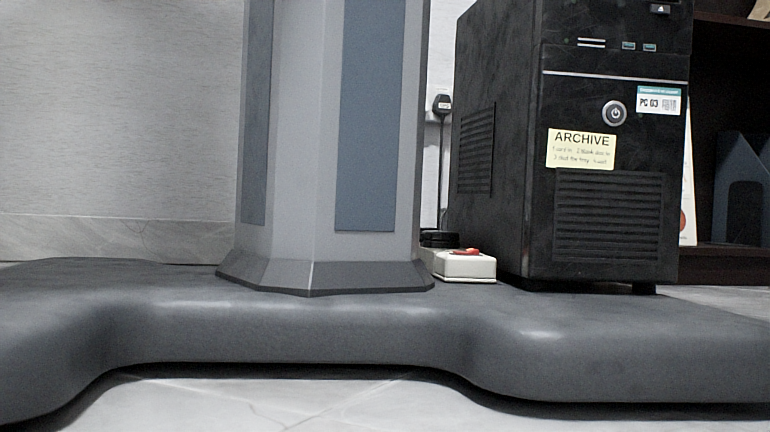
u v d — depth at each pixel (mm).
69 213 1536
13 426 494
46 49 1512
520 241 791
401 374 694
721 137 1941
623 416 588
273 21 706
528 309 645
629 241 778
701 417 595
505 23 877
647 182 778
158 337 628
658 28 776
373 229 714
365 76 702
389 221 723
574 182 766
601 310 660
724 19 1641
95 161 1547
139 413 535
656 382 572
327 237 690
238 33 1623
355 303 666
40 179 1518
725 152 1926
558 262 767
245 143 761
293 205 688
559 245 766
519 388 567
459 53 1094
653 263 782
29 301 561
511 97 843
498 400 618
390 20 713
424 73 759
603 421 571
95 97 1542
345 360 656
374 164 712
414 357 662
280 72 689
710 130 1959
